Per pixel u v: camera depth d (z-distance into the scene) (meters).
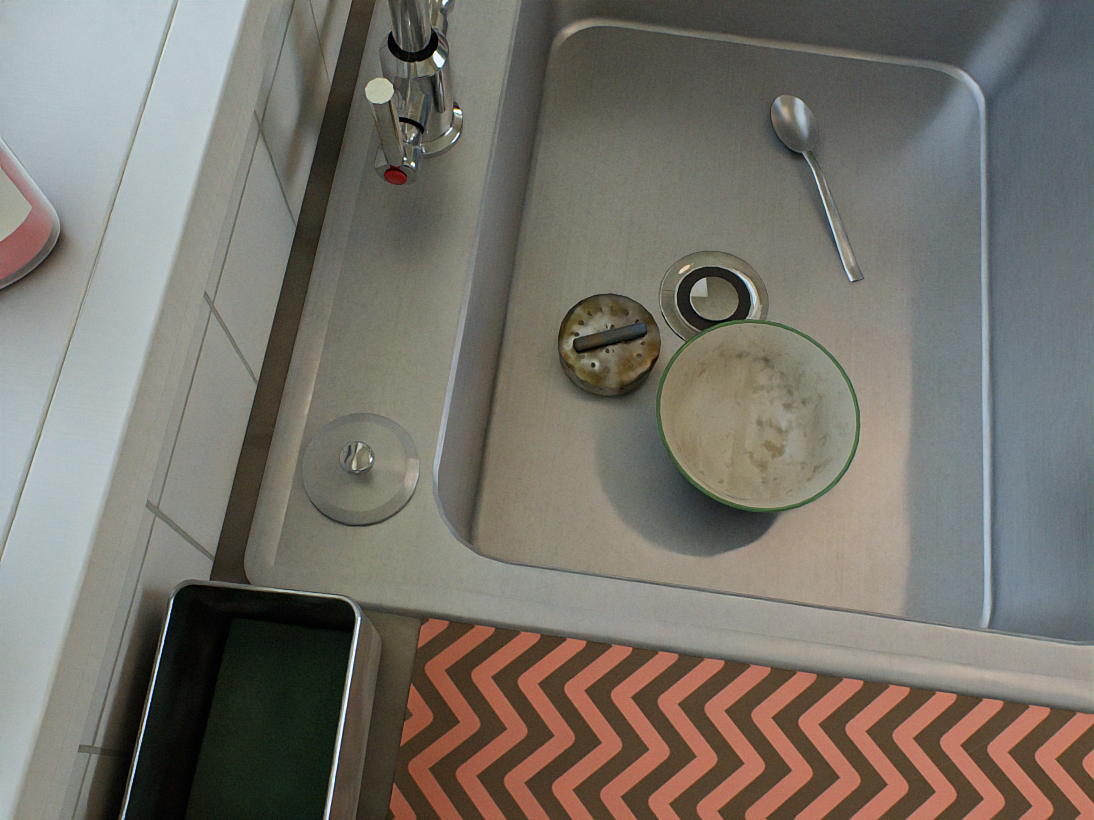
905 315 0.887
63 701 0.370
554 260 0.894
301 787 0.531
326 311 0.659
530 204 0.912
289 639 0.555
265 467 0.626
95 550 0.378
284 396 0.639
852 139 0.946
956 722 0.589
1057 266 0.791
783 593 0.803
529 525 0.815
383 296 0.665
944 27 0.937
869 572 0.811
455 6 0.744
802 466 0.813
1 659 0.360
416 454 0.625
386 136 0.592
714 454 0.828
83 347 0.400
